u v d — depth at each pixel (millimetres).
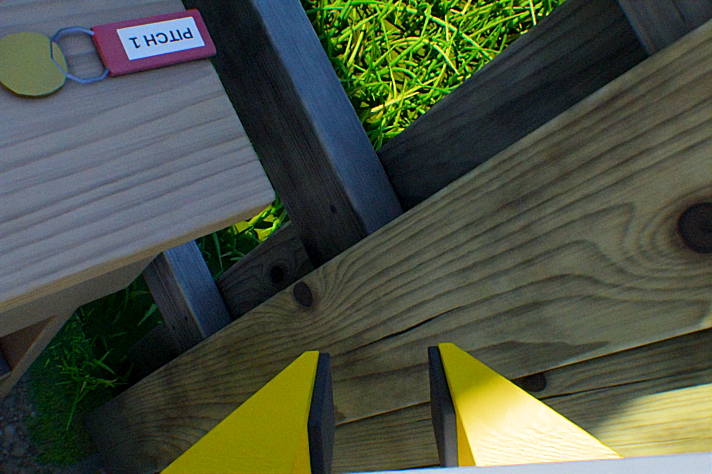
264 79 593
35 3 309
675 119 296
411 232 436
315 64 579
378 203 567
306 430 123
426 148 542
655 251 321
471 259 406
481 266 402
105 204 297
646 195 316
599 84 423
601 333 356
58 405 1138
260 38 579
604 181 329
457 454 125
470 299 417
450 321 435
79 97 306
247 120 630
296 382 137
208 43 334
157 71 324
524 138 356
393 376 495
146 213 304
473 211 393
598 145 325
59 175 293
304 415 121
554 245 361
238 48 606
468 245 404
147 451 952
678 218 308
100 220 295
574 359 375
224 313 860
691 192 300
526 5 1630
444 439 124
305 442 120
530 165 356
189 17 333
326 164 567
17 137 290
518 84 464
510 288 391
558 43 434
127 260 305
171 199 310
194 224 311
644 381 419
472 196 391
